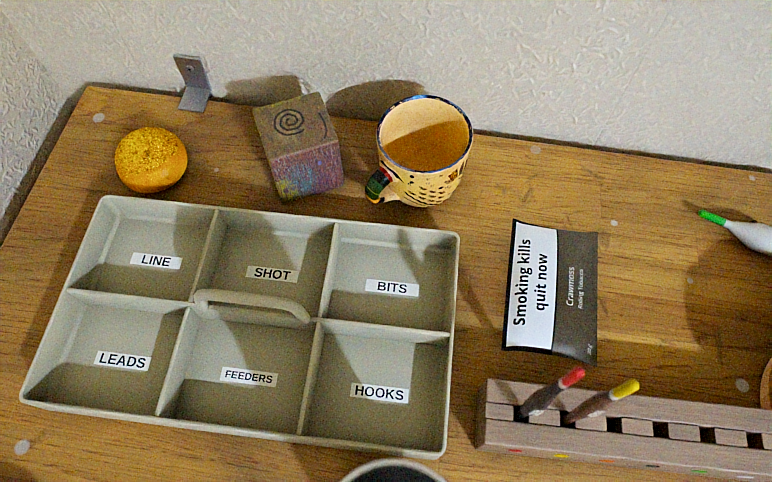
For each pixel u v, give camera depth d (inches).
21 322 19.37
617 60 19.84
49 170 22.37
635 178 22.73
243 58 22.61
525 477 17.37
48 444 17.51
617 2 17.71
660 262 20.97
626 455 15.88
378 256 20.68
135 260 20.39
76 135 23.21
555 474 17.43
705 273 20.79
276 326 19.23
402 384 18.50
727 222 21.03
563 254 20.03
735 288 20.52
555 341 18.67
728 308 20.15
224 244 20.79
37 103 24.80
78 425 17.80
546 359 19.15
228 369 18.60
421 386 18.49
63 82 25.79
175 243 20.77
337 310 19.67
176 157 21.61
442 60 21.13
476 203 22.02
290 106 20.27
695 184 22.66
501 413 16.38
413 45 20.67
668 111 21.73
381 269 20.44
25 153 24.49
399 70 21.95
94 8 21.27
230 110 23.97
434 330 19.40
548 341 18.68
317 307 19.71
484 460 17.58
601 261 20.94
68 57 24.11
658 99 21.23
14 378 18.46
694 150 23.56
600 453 15.90
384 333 18.49
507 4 18.42
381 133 20.00
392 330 18.10
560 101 22.15
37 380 17.46
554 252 20.06
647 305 20.15
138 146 21.25
